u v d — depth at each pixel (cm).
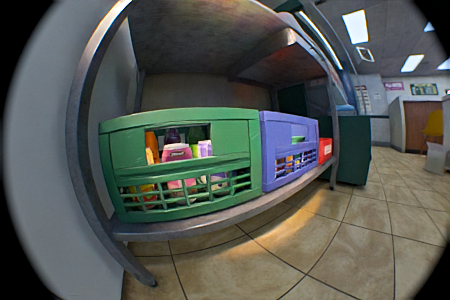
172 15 16.5
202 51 48.0
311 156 41.1
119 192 13.1
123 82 35.0
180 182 22.1
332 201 47.0
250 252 30.0
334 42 134.8
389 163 48.3
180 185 22.1
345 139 55.8
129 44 23.5
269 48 39.4
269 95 100.0
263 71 61.6
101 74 13.7
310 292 7.2
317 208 46.5
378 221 13.3
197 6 15.5
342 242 18.6
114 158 12.7
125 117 13.3
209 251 30.9
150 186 20.2
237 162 24.5
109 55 13.2
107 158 11.7
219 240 37.3
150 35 22.3
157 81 59.9
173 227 17.0
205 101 78.6
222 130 22.5
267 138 27.7
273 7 93.9
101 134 10.7
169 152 21.5
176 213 18.7
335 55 95.6
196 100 75.5
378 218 14.5
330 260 14.6
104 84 17.8
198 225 18.6
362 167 43.4
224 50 49.9
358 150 46.5
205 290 13.4
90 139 15.0
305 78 62.7
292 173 34.2
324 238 25.7
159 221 17.9
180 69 62.8
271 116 28.1
